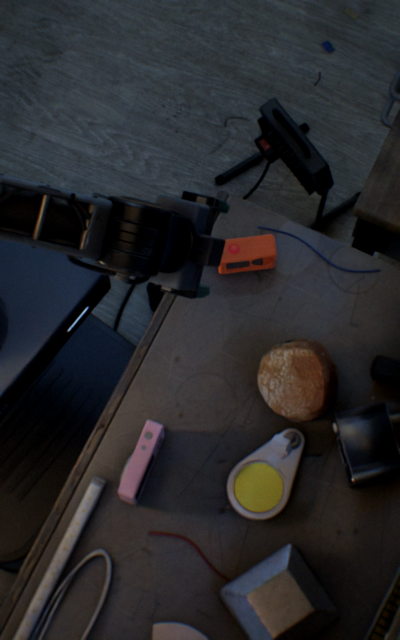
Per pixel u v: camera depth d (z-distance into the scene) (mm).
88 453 1340
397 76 1638
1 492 1857
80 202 1061
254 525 1309
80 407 1915
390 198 1473
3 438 1891
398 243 1613
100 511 1313
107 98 2434
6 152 2382
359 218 1604
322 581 1285
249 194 2326
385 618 1254
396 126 1514
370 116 2423
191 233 1164
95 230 1070
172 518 1311
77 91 2440
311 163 2083
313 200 2347
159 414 1359
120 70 2462
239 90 2445
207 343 1394
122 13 2519
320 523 1311
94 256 1078
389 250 1649
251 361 1386
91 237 1069
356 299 1419
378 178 1484
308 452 1343
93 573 1285
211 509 1316
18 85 2445
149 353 1389
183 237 1150
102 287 1529
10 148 2386
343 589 1281
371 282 1428
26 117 2415
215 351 1391
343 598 1277
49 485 1863
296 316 1409
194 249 1168
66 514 1311
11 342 1463
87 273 1501
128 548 1297
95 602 1272
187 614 1269
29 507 1848
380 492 1325
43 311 1479
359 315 1410
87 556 1285
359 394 1371
